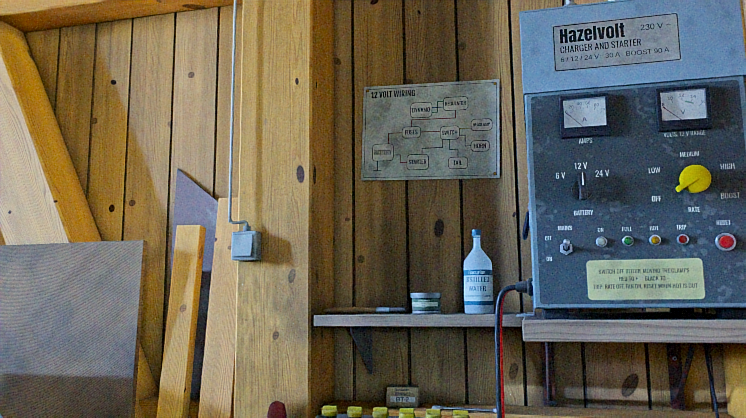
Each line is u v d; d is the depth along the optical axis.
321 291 1.640
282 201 1.610
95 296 1.733
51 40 2.114
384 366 1.690
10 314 1.791
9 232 1.864
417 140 1.749
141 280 1.712
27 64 2.061
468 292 1.516
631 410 1.507
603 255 1.024
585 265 1.029
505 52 1.725
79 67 2.070
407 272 1.712
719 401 1.483
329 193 1.741
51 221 1.833
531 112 1.084
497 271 1.651
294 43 1.663
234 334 1.673
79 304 1.741
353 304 1.737
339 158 1.803
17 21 2.054
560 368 1.582
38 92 2.038
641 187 1.024
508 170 1.679
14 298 1.798
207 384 1.654
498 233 1.664
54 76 2.090
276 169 1.626
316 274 1.608
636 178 1.028
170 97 1.968
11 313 1.791
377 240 1.742
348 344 1.723
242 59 1.695
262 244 1.608
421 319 1.462
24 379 1.741
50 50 2.109
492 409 1.506
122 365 1.674
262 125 1.653
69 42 2.094
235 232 1.594
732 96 1.009
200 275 1.765
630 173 1.031
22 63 2.037
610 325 1.008
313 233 1.600
